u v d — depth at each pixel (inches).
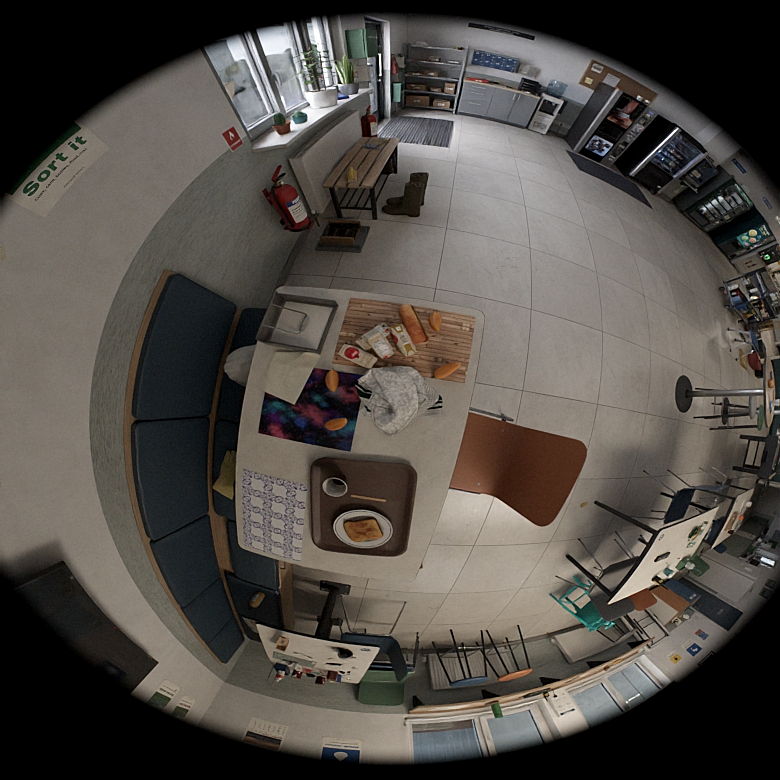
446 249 60.54
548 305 59.96
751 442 57.75
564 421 58.67
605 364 59.34
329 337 30.02
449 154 63.00
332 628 55.09
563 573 56.31
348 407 29.53
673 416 58.71
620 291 60.47
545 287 60.19
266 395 29.57
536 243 60.89
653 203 64.18
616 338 59.71
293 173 38.34
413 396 27.80
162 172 11.85
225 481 39.88
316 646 27.32
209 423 39.82
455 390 29.78
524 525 57.41
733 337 60.66
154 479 25.97
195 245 26.51
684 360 59.62
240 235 35.54
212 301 33.61
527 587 56.15
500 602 55.88
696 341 60.07
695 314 60.66
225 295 39.36
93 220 8.09
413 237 60.70
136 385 23.42
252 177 28.19
